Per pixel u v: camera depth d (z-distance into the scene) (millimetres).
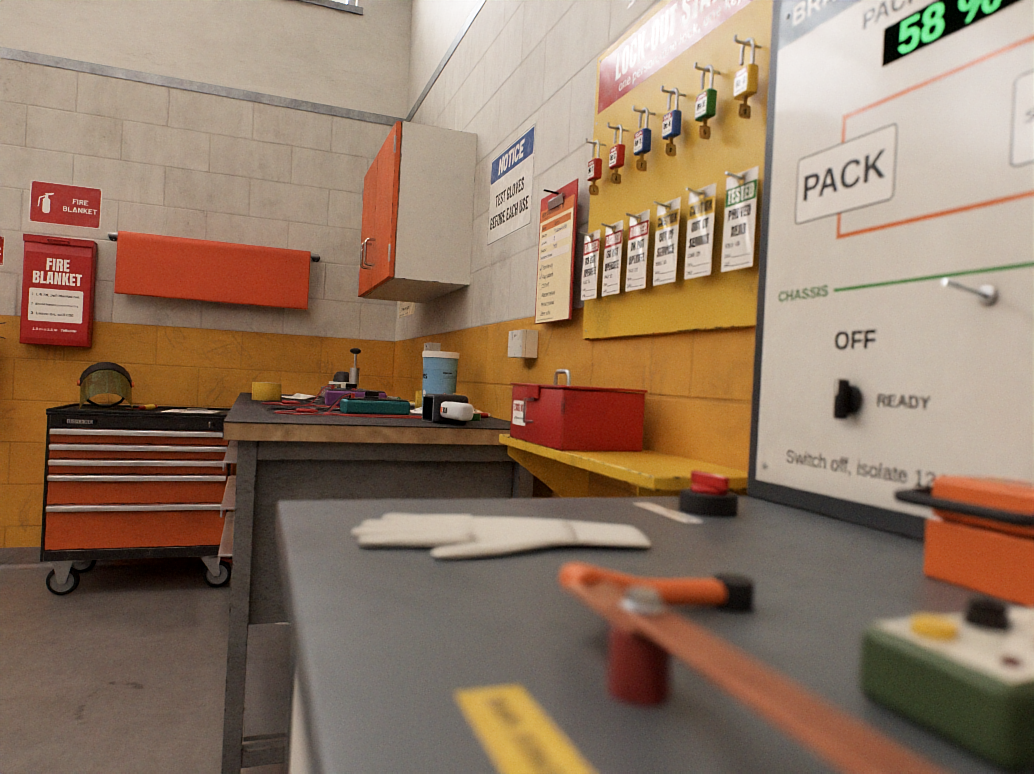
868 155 775
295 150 3774
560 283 1744
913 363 709
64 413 2965
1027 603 484
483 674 328
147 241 3446
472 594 449
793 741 280
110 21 3464
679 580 439
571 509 769
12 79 3330
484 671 332
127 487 3059
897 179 738
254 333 3722
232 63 3659
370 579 470
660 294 1344
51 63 3379
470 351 2567
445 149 2577
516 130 2209
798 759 266
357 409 1966
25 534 3385
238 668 1533
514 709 294
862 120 785
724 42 1192
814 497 825
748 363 1116
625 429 1312
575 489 1603
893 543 677
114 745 1869
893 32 750
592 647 369
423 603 426
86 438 3002
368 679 316
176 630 2694
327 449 1593
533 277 2011
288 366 3784
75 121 3422
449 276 2592
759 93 1101
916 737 289
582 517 727
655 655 305
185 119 3588
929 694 291
